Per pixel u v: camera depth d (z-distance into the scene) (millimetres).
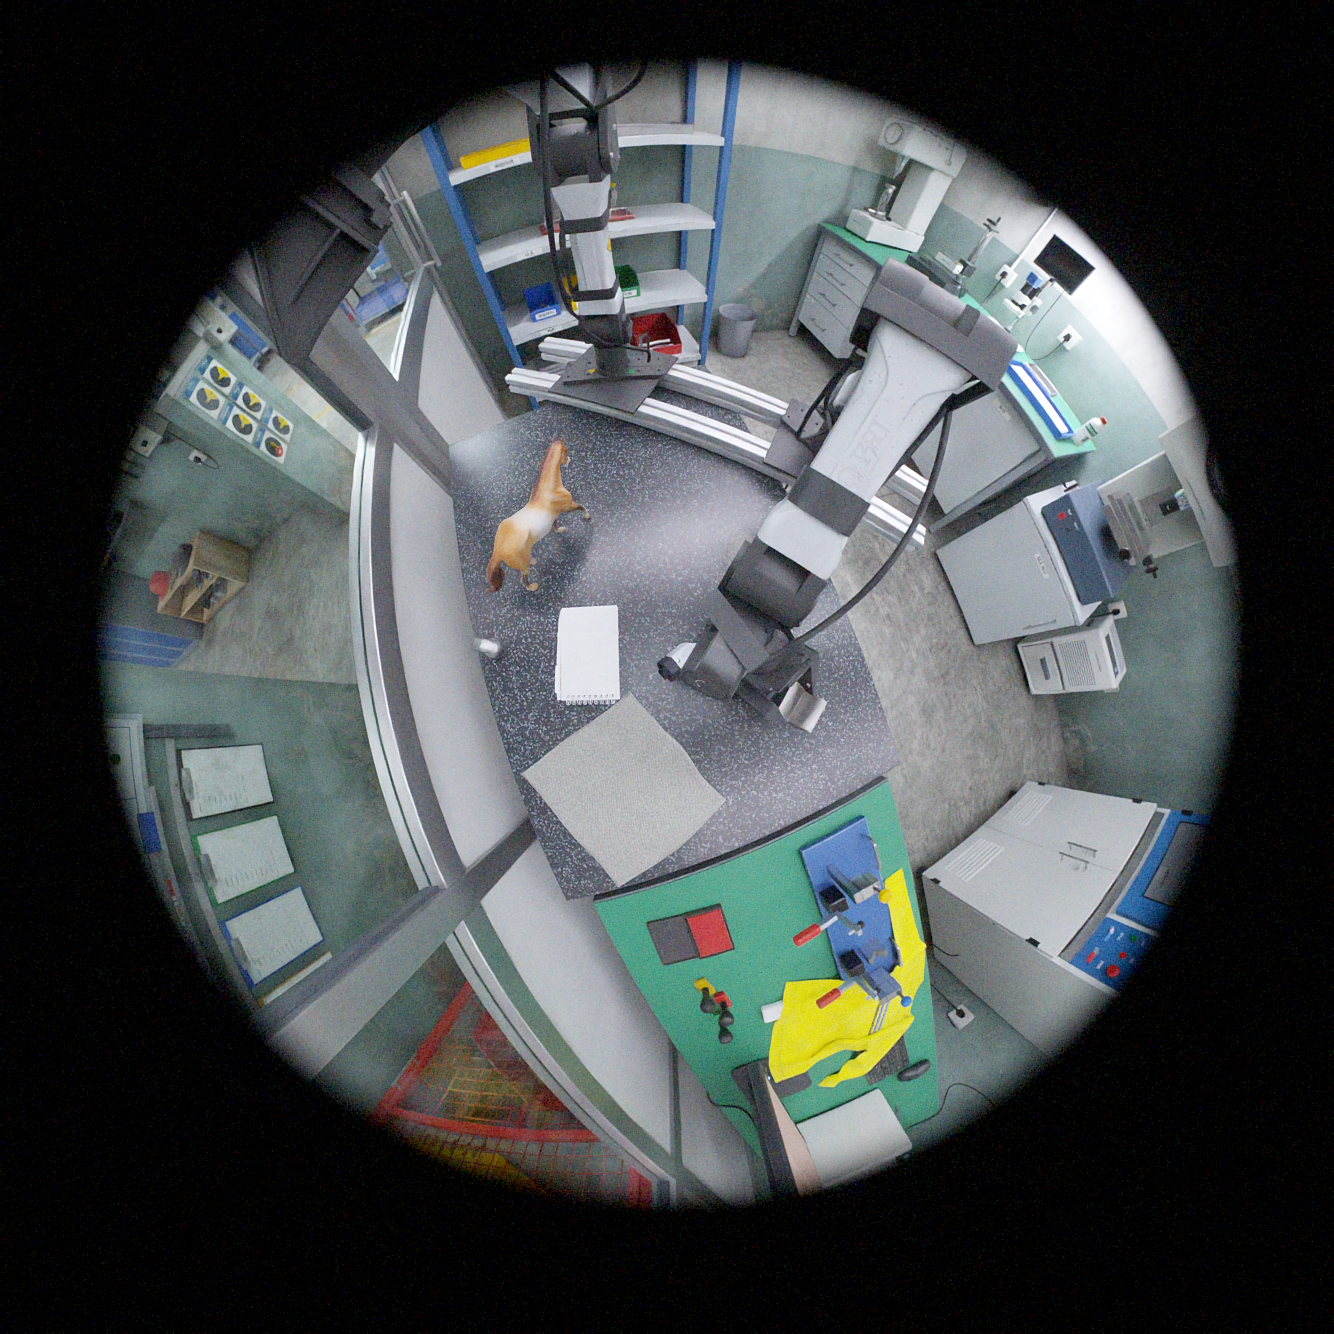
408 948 203
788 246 1115
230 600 1330
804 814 432
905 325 110
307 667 1267
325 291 70
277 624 1306
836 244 975
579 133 119
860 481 175
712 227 784
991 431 884
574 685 453
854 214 826
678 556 500
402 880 1020
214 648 1258
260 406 729
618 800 431
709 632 307
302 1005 81
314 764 858
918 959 432
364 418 408
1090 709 1049
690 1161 236
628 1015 502
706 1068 386
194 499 802
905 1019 379
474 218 647
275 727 735
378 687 348
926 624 1358
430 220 571
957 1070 394
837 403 344
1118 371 448
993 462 939
